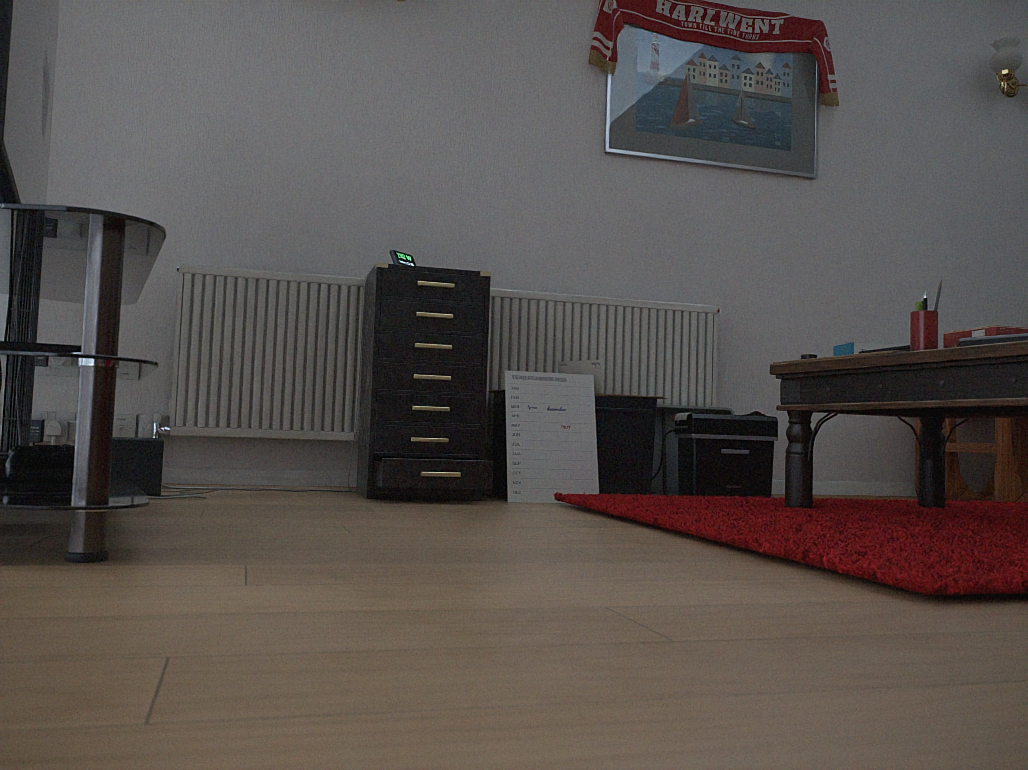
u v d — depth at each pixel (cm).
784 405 267.3
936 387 219.1
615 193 353.3
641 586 129.3
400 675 77.3
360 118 327.7
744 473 317.6
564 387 301.8
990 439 395.3
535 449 293.6
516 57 345.1
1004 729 67.7
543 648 89.0
